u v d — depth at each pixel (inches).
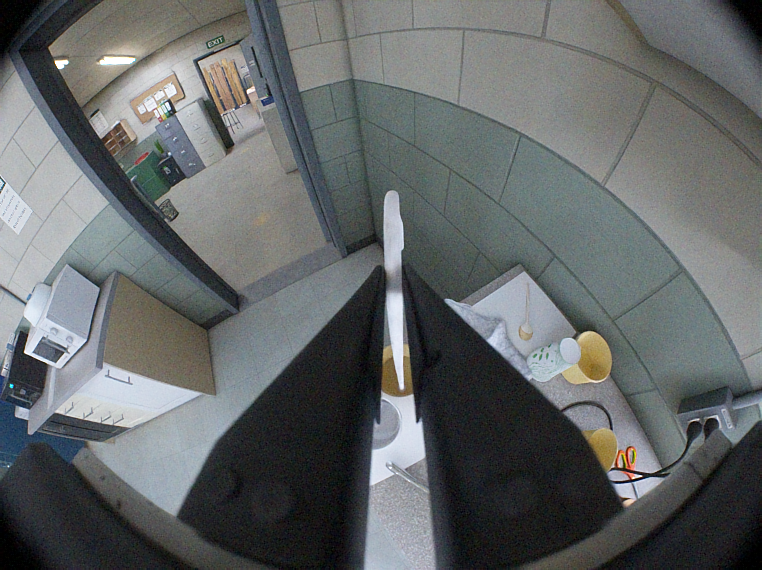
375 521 33.92
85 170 14.21
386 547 30.29
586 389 14.83
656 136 5.49
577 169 11.70
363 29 20.21
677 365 8.09
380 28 17.98
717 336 4.86
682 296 7.28
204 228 88.41
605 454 10.38
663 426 9.11
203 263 50.34
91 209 18.86
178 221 97.07
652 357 10.33
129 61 39.77
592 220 12.52
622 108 6.42
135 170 95.06
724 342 4.32
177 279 42.38
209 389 47.96
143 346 31.65
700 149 3.39
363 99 32.83
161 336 38.70
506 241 22.78
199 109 97.88
